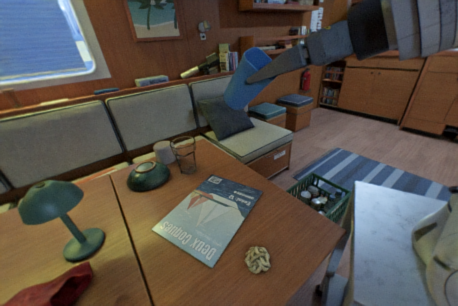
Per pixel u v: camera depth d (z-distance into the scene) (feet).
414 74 7.391
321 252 1.460
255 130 5.510
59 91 4.231
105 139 4.281
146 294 1.291
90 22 4.128
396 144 7.124
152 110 4.704
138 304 1.244
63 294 1.310
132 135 4.586
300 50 0.713
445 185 5.159
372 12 0.636
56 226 1.846
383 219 1.592
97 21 4.188
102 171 4.049
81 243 1.599
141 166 2.359
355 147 7.130
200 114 5.523
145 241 1.641
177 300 1.249
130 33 4.616
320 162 6.417
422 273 1.227
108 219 1.880
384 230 1.505
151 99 4.627
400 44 0.607
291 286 1.275
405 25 0.568
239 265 1.416
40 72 4.068
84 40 4.194
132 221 1.839
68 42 4.152
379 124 8.703
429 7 0.519
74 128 3.893
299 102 7.888
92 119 4.028
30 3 3.653
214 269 1.403
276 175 6.002
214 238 1.604
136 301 1.259
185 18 5.225
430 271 0.688
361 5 0.668
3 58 3.694
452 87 6.426
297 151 7.153
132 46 4.735
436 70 6.574
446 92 6.574
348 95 9.541
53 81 4.116
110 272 1.433
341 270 3.495
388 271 1.250
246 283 1.309
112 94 4.249
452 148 6.657
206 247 1.539
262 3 5.726
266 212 1.827
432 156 6.330
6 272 1.485
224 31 6.040
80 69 4.394
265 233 1.632
